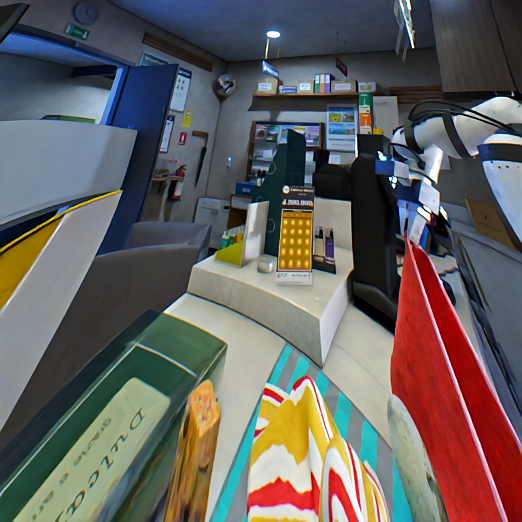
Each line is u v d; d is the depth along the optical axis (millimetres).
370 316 808
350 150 4495
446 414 571
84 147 2962
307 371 640
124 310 2018
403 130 725
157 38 4744
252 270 801
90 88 8356
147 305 2021
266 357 648
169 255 2095
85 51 3742
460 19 2638
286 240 780
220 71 6054
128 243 2600
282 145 1048
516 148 488
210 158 5445
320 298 722
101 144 3106
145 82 3939
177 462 399
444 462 575
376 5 3615
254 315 717
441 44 2615
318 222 1123
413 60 4703
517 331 3008
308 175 4582
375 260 830
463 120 648
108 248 3077
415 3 3498
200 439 383
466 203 3689
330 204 1133
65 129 2836
